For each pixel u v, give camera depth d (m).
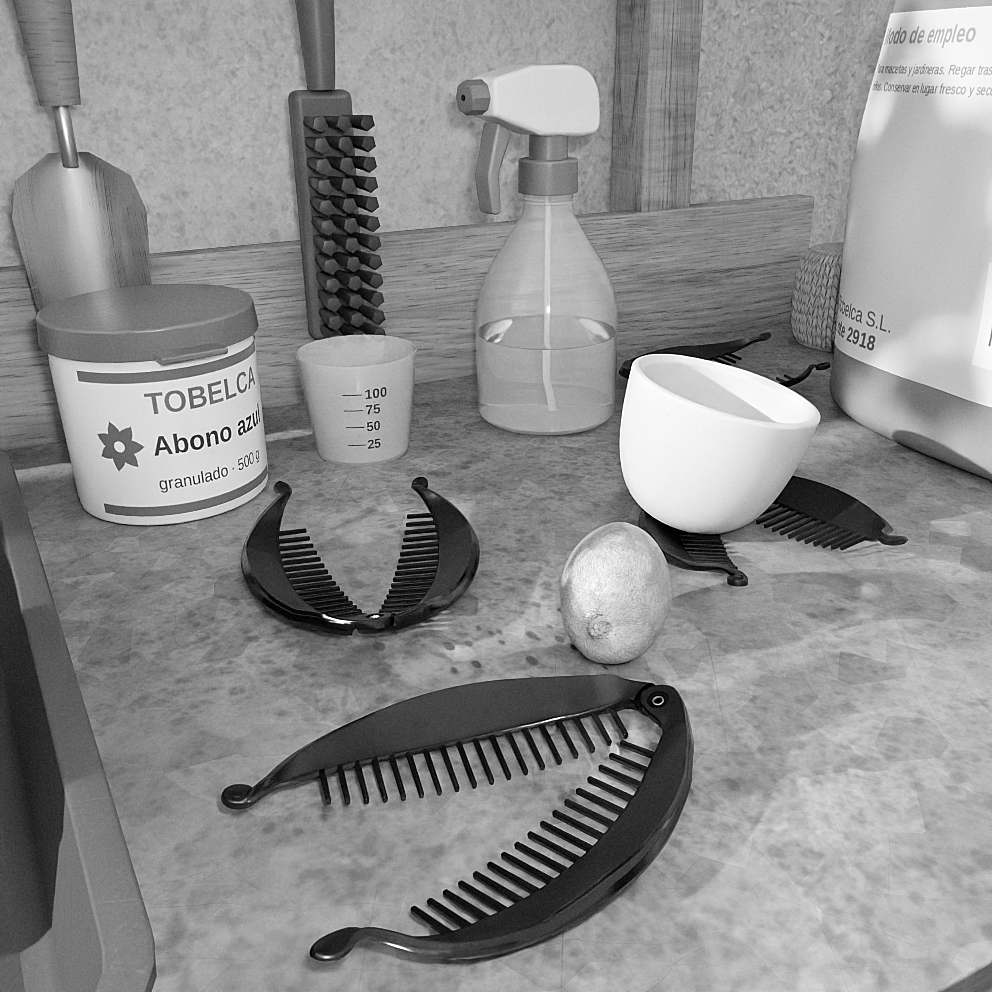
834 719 0.328
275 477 0.524
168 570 0.430
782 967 0.240
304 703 0.340
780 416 0.455
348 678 0.353
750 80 0.786
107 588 0.416
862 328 0.558
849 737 0.320
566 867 0.264
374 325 0.606
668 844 0.277
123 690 0.348
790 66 0.799
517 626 0.384
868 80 0.841
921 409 0.527
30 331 0.549
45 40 0.477
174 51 0.590
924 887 0.262
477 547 0.421
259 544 0.430
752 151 0.812
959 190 0.478
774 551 0.440
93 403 0.445
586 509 0.483
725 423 0.397
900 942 0.246
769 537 0.452
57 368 0.450
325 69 0.551
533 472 0.526
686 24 0.671
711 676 0.352
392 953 0.245
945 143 0.484
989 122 0.459
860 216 0.548
